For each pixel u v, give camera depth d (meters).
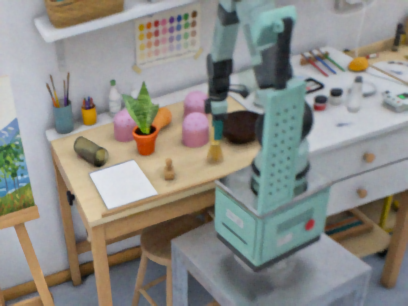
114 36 2.161
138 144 1.962
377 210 2.572
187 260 1.730
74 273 2.655
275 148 1.318
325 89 2.120
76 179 1.943
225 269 1.641
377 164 1.947
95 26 1.888
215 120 1.735
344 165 1.909
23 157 1.775
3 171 1.779
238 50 2.332
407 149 1.947
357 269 1.548
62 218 2.491
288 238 1.504
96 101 2.285
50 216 2.525
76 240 2.635
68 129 2.211
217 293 1.608
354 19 2.399
